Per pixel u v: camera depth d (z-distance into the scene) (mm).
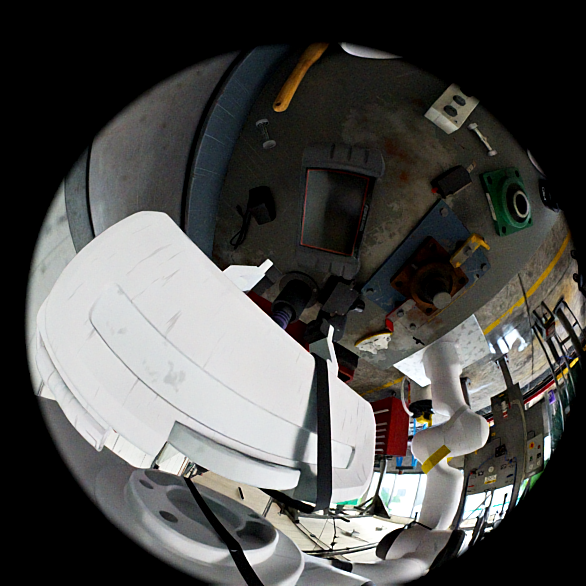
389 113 89
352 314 384
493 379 1298
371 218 232
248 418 51
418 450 311
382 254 268
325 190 197
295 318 330
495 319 896
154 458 509
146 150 67
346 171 168
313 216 231
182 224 258
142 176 98
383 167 148
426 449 288
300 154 186
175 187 175
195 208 232
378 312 354
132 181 88
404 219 211
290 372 71
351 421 89
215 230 338
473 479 534
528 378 901
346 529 2235
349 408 93
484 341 383
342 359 584
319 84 69
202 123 101
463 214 155
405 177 163
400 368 632
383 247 259
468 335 404
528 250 95
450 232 180
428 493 179
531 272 435
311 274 348
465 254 171
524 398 1061
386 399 2105
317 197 208
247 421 50
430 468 235
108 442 153
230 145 174
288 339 79
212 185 226
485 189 97
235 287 67
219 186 244
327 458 54
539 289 419
